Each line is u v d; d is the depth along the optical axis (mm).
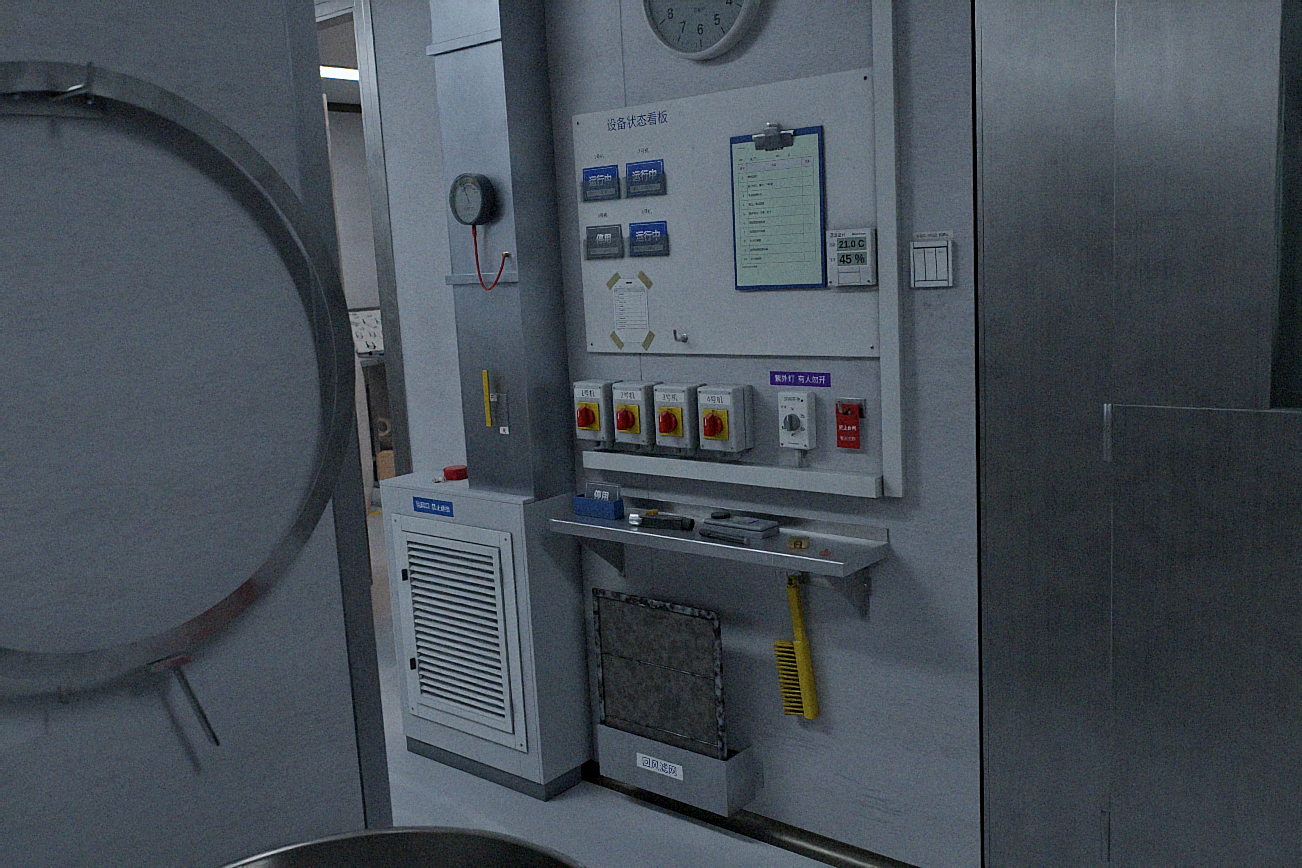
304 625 1567
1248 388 1842
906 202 2211
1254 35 1760
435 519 2992
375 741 1669
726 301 2505
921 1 2130
